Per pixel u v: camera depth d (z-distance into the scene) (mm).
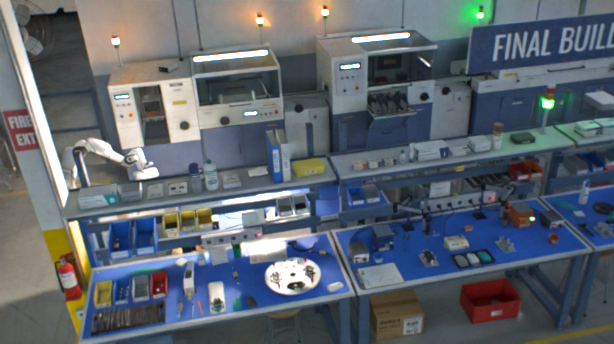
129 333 3600
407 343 4584
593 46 2662
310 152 4117
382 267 4078
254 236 4281
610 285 5102
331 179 3890
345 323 4036
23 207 6573
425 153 4025
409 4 7336
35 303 5139
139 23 6701
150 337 3862
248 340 4668
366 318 4058
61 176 4063
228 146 6679
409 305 4614
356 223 6079
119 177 7121
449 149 4124
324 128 6981
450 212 4671
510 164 4524
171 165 6652
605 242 4251
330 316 4706
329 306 4986
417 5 7367
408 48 6592
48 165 3841
